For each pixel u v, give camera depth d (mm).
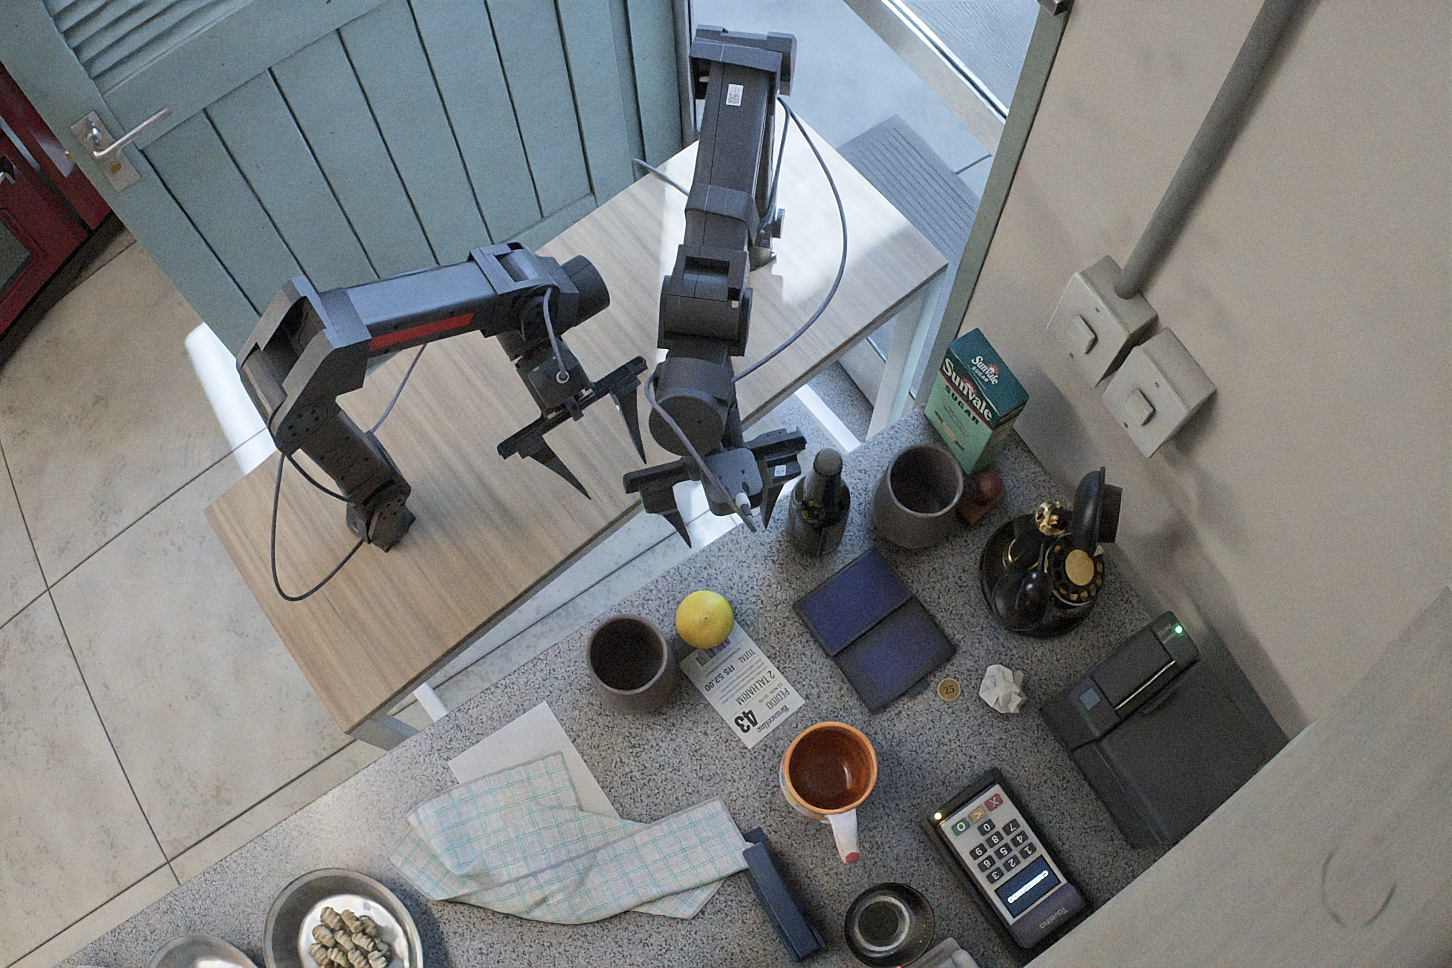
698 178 977
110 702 2118
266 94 1514
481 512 1313
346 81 1598
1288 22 622
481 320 1055
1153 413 1014
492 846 1156
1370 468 821
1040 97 955
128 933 1140
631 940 1153
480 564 1295
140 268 2424
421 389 1360
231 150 1566
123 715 2111
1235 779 1070
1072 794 1194
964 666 1239
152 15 1240
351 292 952
